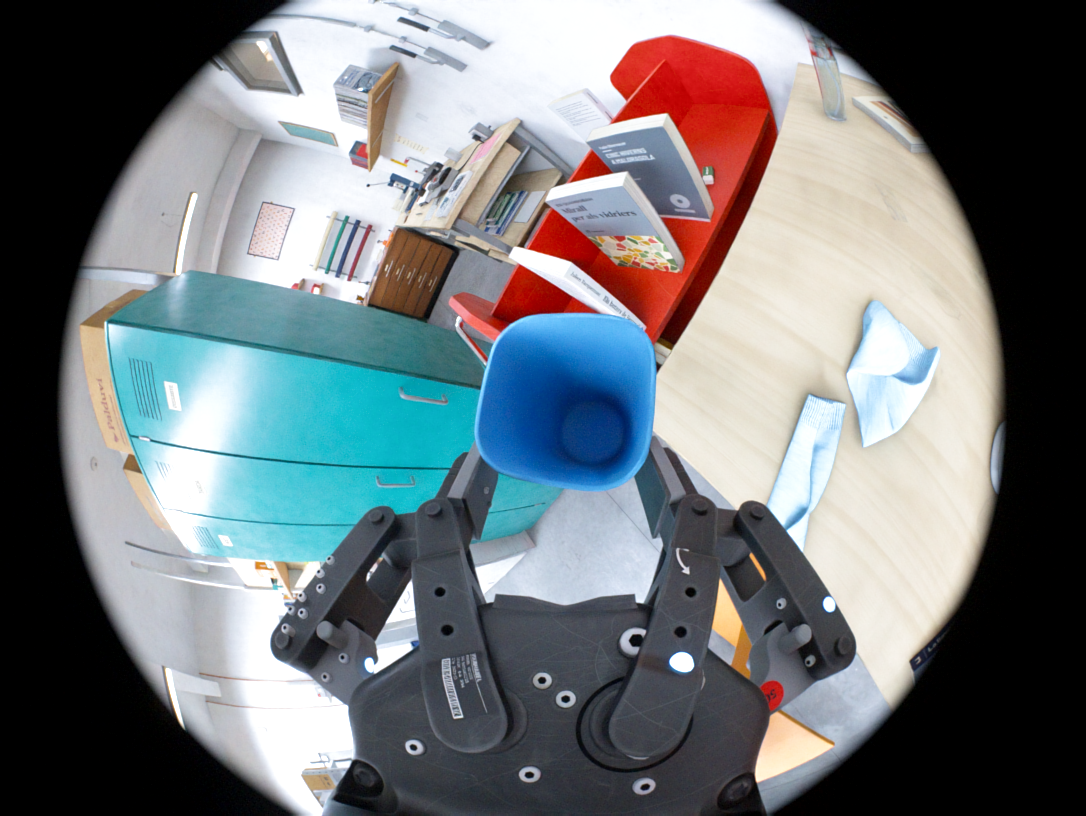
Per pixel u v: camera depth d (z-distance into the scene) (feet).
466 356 2.736
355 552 0.185
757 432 0.575
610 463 0.481
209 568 4.307
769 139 0.720
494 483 0.367
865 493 0.293
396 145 4.378
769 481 0.528
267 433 1.334
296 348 1.266
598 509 4.096
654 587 0.175
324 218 7.251
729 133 0.756
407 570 0.234
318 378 1.408
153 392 0.512
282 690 2.862
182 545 2.991
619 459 0.433
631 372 0.382
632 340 0.314
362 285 10.160
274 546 1.837
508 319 1.471
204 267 3.913
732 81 0.446
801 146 0.311
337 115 2.514
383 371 1.672
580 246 1.388
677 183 0.825
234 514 1.363
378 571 0.228
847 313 0.362
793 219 0.449
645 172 0.861
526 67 1.251
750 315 0.605
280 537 1.838
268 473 1.471
